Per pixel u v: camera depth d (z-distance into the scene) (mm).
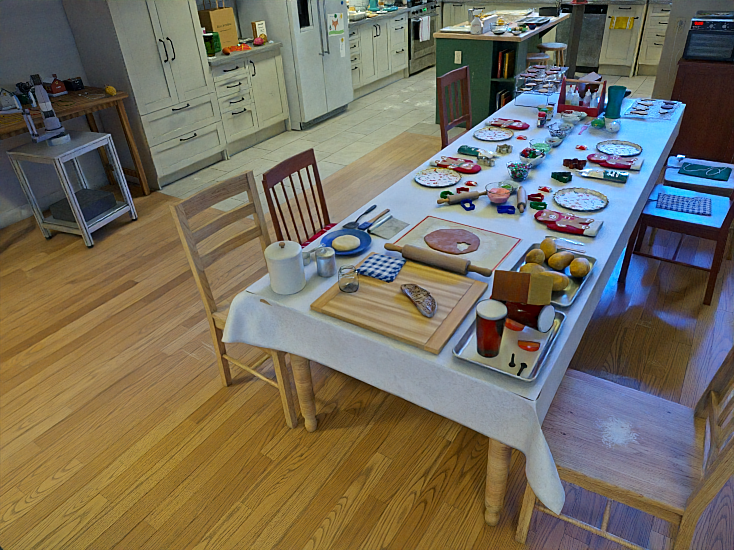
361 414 2314
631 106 3274
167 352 2741
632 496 1439
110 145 3746
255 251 3577
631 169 2510
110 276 3410
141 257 3596
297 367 2022
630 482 1459
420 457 2108
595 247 1934
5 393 2548
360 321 1616
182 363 2662
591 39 6881
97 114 4517
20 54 3910
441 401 1536
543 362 1412
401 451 2138
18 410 2448
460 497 1950
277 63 5315
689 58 3954
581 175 2483
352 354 1665
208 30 5023
